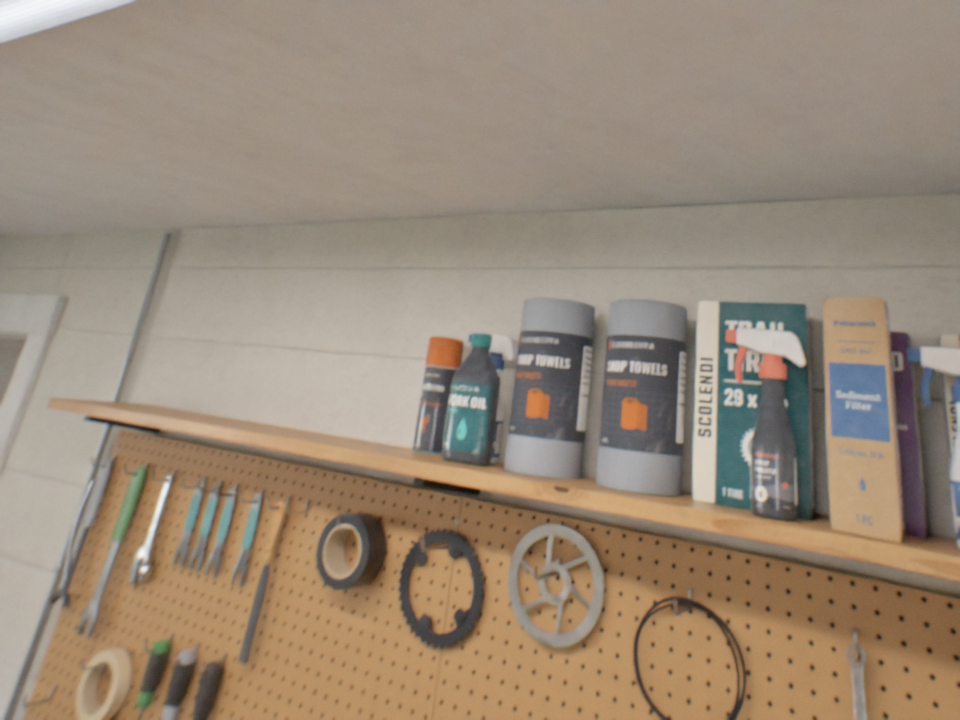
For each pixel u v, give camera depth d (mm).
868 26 596
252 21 711
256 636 1199
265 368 1453
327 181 1230
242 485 1338
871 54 637
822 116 769
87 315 1843
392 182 1191
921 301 911
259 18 703
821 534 708
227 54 790
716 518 760
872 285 947
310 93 869
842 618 814
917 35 600
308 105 907
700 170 971
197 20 722
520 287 1221
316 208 1424
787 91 723
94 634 1384
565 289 1176
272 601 1209
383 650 1077
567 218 1225
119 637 1350
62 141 1182
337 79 821
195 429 1208
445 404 1134
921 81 673
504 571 1029
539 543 1019
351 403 1310
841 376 771
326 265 1474
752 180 985
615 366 948
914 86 684
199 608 1281
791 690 814
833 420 760
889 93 702
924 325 899
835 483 738
